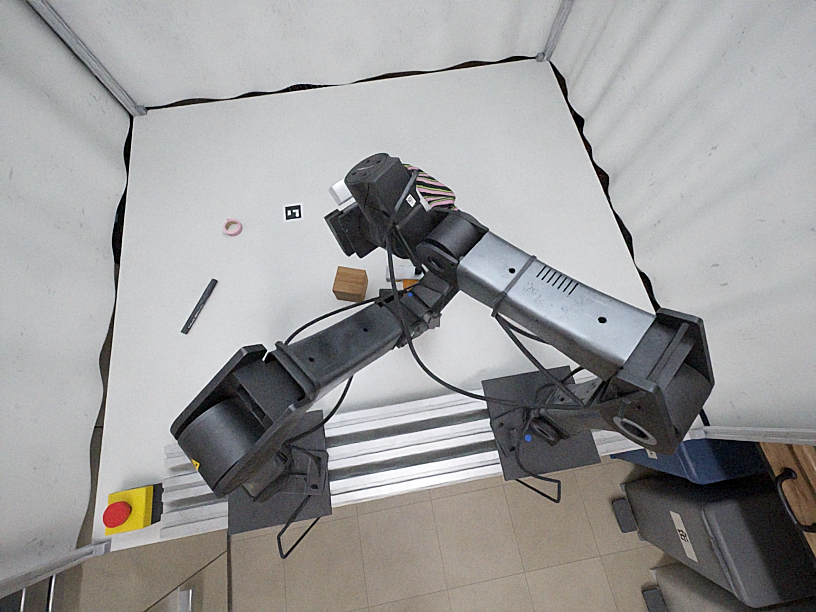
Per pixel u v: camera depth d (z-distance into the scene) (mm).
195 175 932
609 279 828
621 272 833
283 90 1418
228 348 781
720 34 590
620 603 1287
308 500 642
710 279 668
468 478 658
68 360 701
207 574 1137
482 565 1326
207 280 835
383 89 1026
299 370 332
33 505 586
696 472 1011
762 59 523
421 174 917
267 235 873
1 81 645
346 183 388
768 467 731
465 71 1047
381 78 1447
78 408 693
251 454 294
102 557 786
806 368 549
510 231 871
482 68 1050
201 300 802
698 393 304
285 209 896
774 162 532
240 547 1351
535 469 656
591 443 669
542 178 921
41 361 645
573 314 307
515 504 1391
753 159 566
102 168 853
